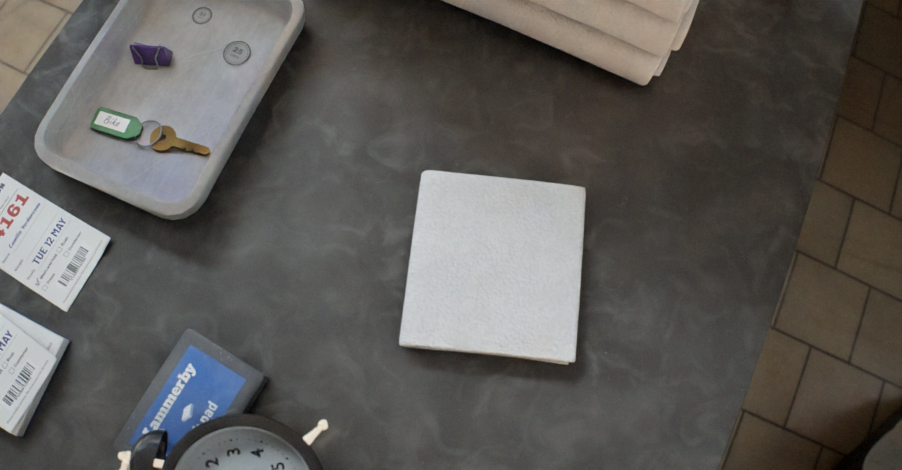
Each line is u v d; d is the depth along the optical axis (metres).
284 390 0.555
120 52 0.636
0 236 0.584
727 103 0.643
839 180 1.795
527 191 0.594
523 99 0.638
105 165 0.604
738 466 1.568
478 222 0.584
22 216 0.590
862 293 1.702
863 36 1.940
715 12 0.674
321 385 0.557
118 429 0.540
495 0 0.620
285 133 0.622
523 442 0.547
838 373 1.638
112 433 0.539
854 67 1.905
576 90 0.642
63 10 1.894
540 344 0.556
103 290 0.574
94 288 0.574
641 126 0.633
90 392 0.548
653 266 0.594
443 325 0.558
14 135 0.615
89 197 0.599
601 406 0.557
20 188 0.598
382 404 0.554
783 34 0.669
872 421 1.603
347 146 0.619
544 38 0.634
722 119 0.638
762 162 0.626
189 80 0.631
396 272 0.586
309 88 0.636
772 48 0.664
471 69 0.645
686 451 0.547
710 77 0.651
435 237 0.579
